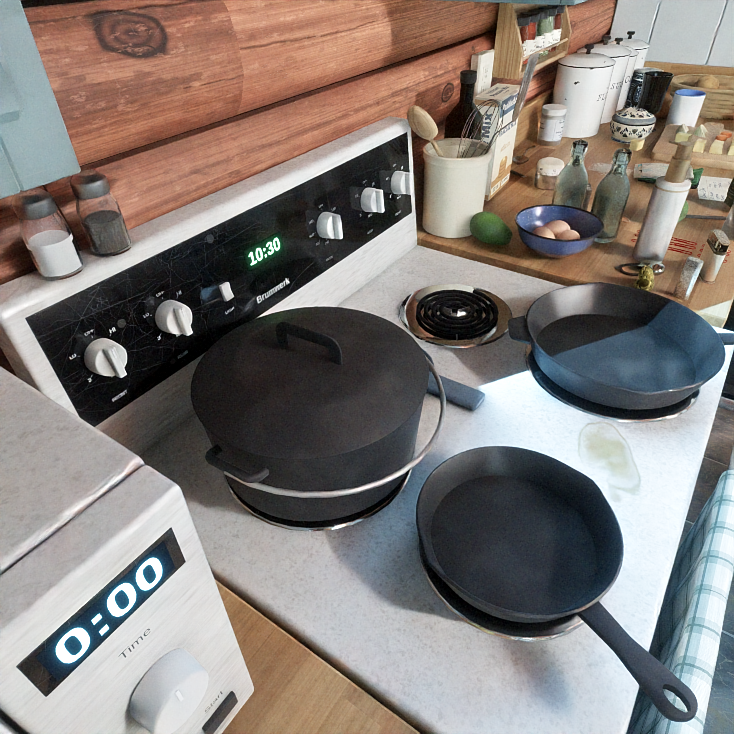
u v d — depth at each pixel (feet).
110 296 1.966
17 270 1.878
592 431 2.303
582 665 1.586
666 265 3.316
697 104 5.186
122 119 2.015
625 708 1.500
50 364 1.858
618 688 1.537
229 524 1.988
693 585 2.122
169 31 2.050
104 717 0.978
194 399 1.877
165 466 2.212
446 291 3.150
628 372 2.509
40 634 0.790
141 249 2.028
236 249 2.390
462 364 2.678
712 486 5.720
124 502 0.906
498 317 2.974
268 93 2.579
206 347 2.397
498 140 3.915
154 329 2.154
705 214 3.865
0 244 1.823
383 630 1.676
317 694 1.509
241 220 2.370
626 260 3.378
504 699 1.521
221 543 1.927
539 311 2.754
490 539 1.846
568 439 2.274
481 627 1.668
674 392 2.208
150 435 2.283
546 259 3.414
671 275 3.223
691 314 2.624
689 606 2.092
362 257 3.205
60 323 1.845
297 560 1.868
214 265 2.314
